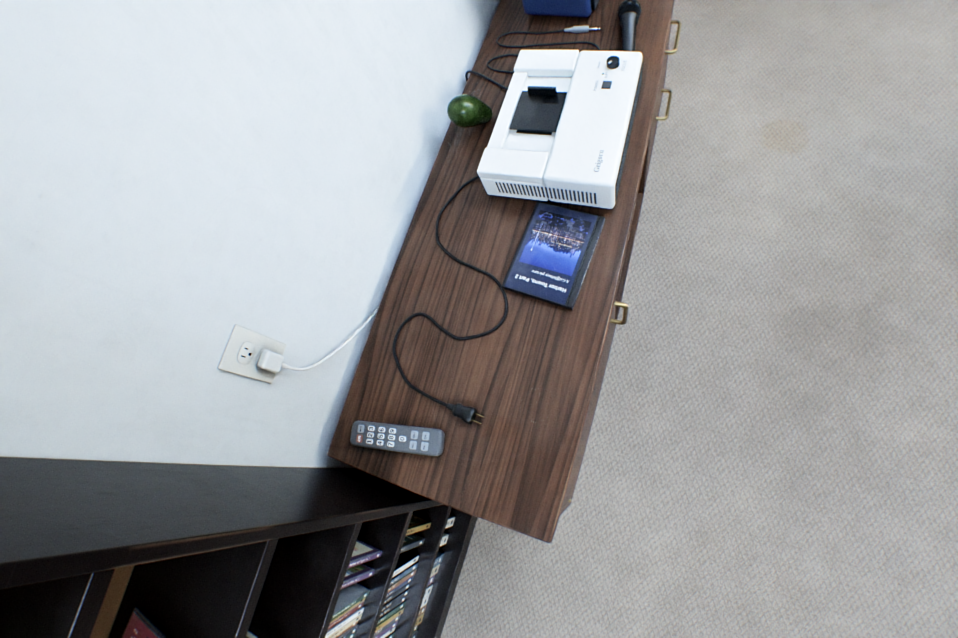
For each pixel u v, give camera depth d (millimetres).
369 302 919
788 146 1368
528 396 751
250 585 441
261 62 552
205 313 561
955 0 1342
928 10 1362
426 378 817
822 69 1415
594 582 1147
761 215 1326
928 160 1215
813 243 1251
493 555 1248
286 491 596
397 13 784
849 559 983
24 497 307
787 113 1404
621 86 788
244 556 454
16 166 343
